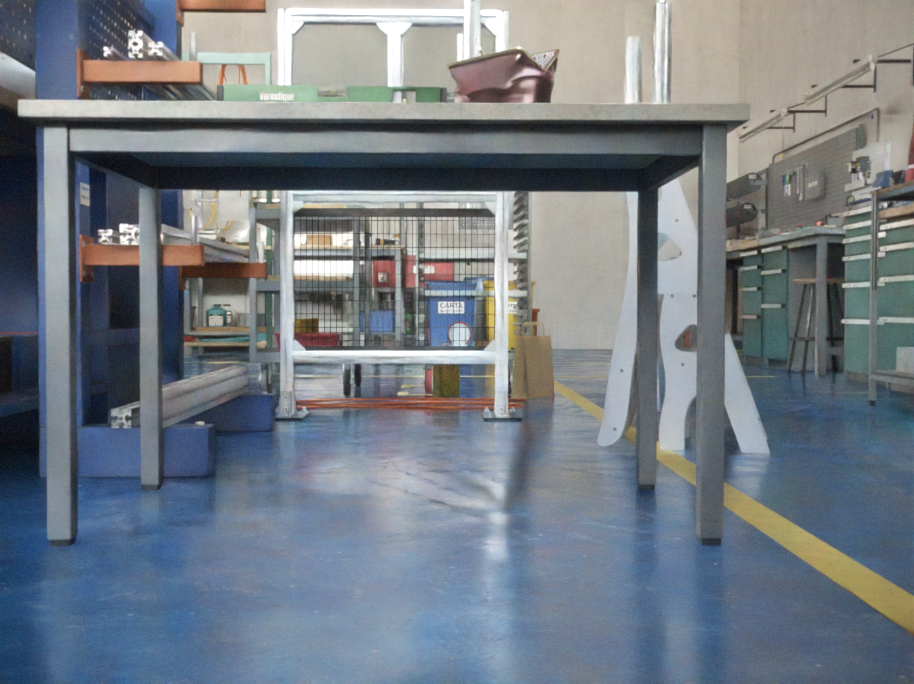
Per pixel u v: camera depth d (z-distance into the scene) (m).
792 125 9.876
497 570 1.756
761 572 1.749
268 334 6.310
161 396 2.551
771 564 1.805
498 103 1.889
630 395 3.574
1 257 3.462
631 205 3.279
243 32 11.560
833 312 7.593
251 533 2.044
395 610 1.522
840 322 7.178
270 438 3.553
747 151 11.306
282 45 4.216
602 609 1.529
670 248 11.688
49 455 1.924
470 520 2.172
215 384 3.316
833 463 3.001
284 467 2.899
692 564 1.802
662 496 2.459
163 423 2.684
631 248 3.282
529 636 1.402
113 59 2.724
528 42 11.605
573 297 11.688
